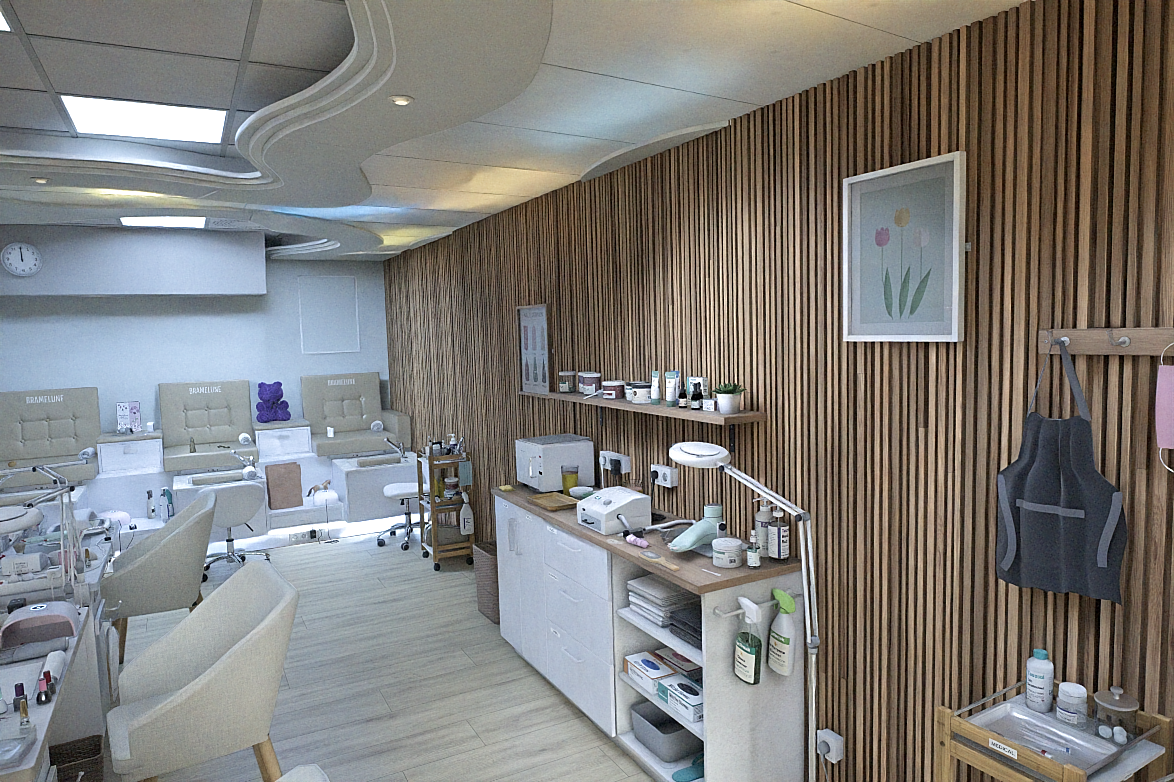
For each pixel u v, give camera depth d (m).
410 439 7.101
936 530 2.171
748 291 2.795
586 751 3.092
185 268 6.346
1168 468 1.593
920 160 2.084
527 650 3.736
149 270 6.227
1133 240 1.662
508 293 4.826
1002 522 1.918
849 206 2.325
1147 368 1.652
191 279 6.395
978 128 1.967
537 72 2.249
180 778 2.979
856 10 1.864
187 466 6.225
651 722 3.031
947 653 2.149
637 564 2.718
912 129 2.136
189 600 3.811
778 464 2.715
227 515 5.333
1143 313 1.651
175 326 6.758
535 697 3.560
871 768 2.443
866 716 2.432
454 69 2.139
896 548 2.286
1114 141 1.703
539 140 3.065
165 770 2.343
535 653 3.648
